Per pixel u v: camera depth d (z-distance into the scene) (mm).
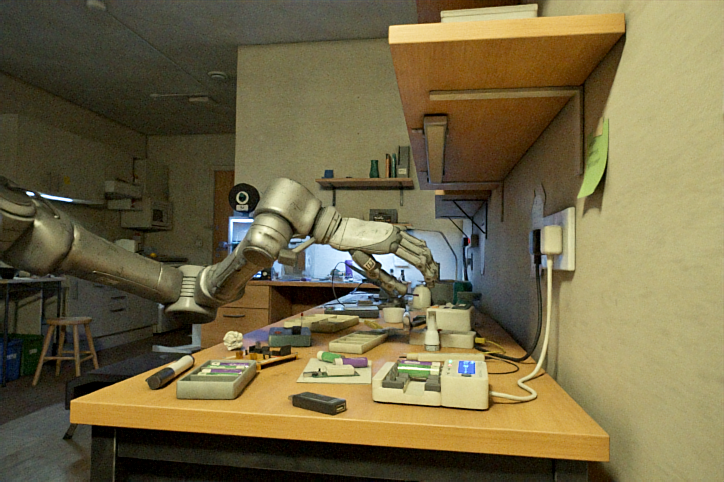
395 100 3583
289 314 3536
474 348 925
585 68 578
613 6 531
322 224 787
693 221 360
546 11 860
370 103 3609
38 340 3909
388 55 3603
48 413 2924
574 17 494
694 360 357
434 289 1981
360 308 1389
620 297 501
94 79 4546
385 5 3148
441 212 2319
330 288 3566
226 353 837
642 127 452
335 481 545
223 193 6400
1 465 2191
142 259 906
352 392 604
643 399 443
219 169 6404
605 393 541
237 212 3729
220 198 6403
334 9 3208
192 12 3275
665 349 402
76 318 3779
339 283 3043
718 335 327
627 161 487
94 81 4598
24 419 2809
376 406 547
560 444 472
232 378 602
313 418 508
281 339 900
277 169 3695
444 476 506
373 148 3594
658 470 412
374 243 781
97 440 559
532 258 952
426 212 3521
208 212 6420
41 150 4427
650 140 435
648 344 434
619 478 498
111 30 3554
